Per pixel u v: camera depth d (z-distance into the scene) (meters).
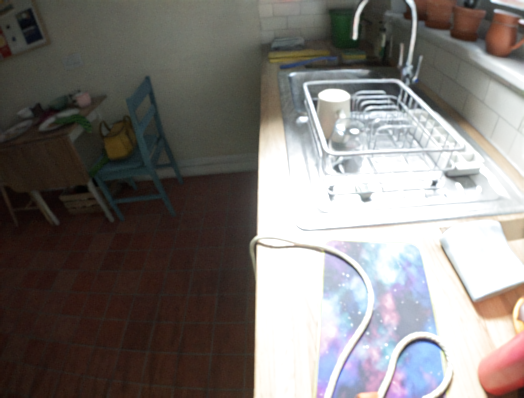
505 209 0.450
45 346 1.209
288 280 0.407
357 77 1.065
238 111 1.822
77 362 1.152
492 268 0.342
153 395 1.045
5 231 1.915
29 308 1.381
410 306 0.351
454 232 0.390
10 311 1.364
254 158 2.059
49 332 1.269
